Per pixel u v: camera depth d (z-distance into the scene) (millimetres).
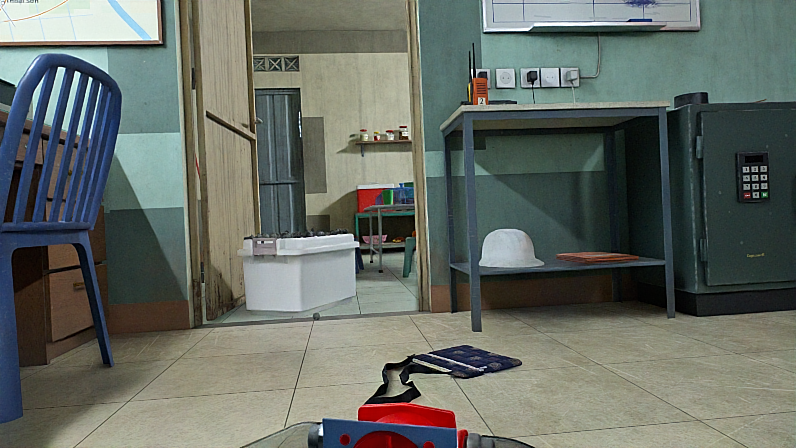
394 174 6795
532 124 2219
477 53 2312
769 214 1943
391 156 6791
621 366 1400
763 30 2457
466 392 1251
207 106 2344
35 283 1687
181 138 2184
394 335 1894
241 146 2980
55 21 2116
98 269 2034
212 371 1532
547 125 2263
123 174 2154
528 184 2336
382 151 6779
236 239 2800
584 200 2363
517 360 1450
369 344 1775
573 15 2346
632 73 2388
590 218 2366
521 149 2332
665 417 1049
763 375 1276
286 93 6717
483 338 1786
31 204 1686
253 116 3190
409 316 2245
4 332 1213
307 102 6679
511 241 2025
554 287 2347
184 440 1044
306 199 6676
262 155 6713
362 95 6753
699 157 1912
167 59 2174
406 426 525
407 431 525
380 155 6776
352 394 1273
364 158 6755
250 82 3189
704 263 1939
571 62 2358
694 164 1935
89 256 1600
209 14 2523
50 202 1719
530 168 2337
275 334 2003
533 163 2338
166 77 2173
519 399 1188
